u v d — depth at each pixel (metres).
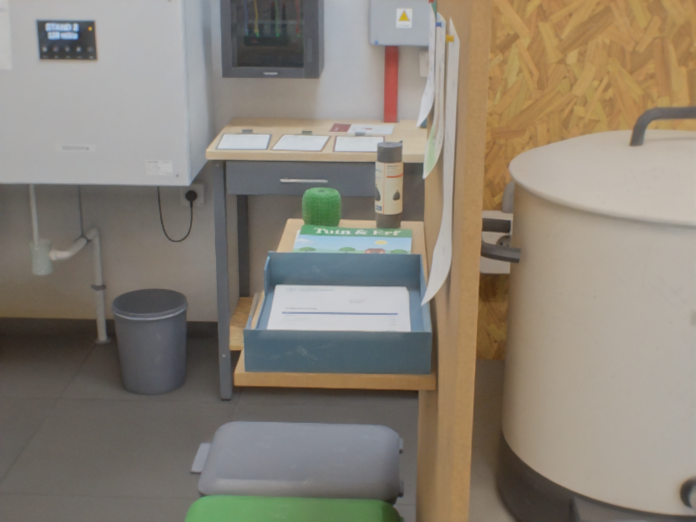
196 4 3.386
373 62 3.712
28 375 3.736
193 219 3.921
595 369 1.072
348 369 1.417
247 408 3.500
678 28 1.497
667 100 1.529
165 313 3.504
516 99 1.538
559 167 1.108
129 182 3.321
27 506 2.921
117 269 3.996
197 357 3.894
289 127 3.615
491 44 1.515
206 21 3.570
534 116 1.545
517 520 1.226
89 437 3.303
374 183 3.276
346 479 2.093
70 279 4.017
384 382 1.412
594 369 1.073
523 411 1.172
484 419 1.468
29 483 3.037
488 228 1.226
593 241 1.039
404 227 2.070
